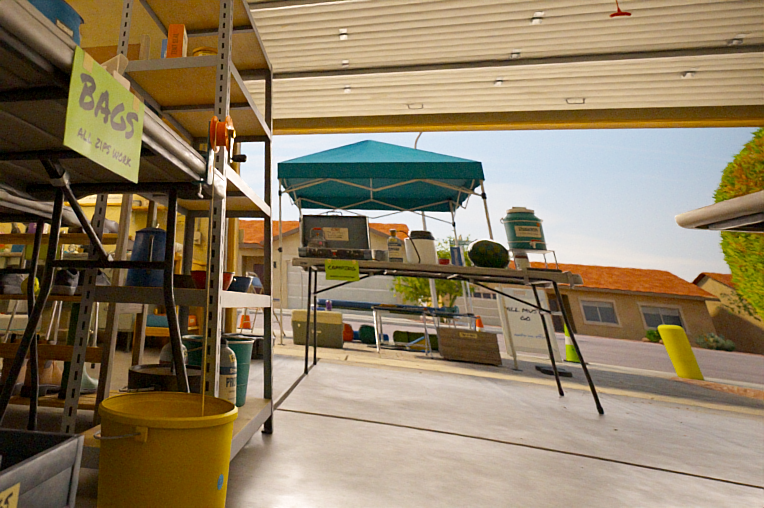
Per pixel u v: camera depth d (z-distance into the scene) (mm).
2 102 861
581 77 4346
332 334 6051
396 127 5225
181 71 1795
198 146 2530
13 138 1066
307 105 5119
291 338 7100
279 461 1665
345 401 2753
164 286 1308
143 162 1194
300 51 4140
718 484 1979
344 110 5133
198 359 1882
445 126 5117
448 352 5707
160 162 1213
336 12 3586
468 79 4489
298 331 6148
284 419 2237
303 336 6118
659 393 4732
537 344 7342
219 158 1530
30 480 635
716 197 6244
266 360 2107
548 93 4574
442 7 3472
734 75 4169
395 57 4161
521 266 4040
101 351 2007
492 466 1835
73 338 2090
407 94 4787
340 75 4420
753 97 4377
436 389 3475
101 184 1440
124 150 795
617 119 4768
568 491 1667
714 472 2147
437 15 3560
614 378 5717
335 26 3756
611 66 4147
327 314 6131
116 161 766
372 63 4282
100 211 1562
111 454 945
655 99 4512
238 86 1900
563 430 2587
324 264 3839
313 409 2486
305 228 4385
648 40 3758
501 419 2683
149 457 912
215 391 1310
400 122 5209
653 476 1967
